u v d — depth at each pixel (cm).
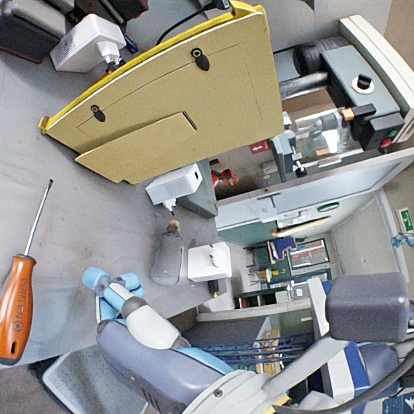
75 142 19.4
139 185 31.8
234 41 12.3
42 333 13.0
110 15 25.0
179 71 14.3
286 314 180.1
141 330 11.1
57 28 14.2
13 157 14.3
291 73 56.5
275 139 37.4
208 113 18.8
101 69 28.2
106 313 13.1
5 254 12.3
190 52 12.9
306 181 116.8
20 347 9.5
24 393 55.0
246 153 105.6
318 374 61.4
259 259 647.8
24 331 10.1
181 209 43.5
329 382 36.3
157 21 37.8
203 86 15.9
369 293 5.1
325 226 456.1
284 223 290.7
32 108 16.6
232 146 24.0
